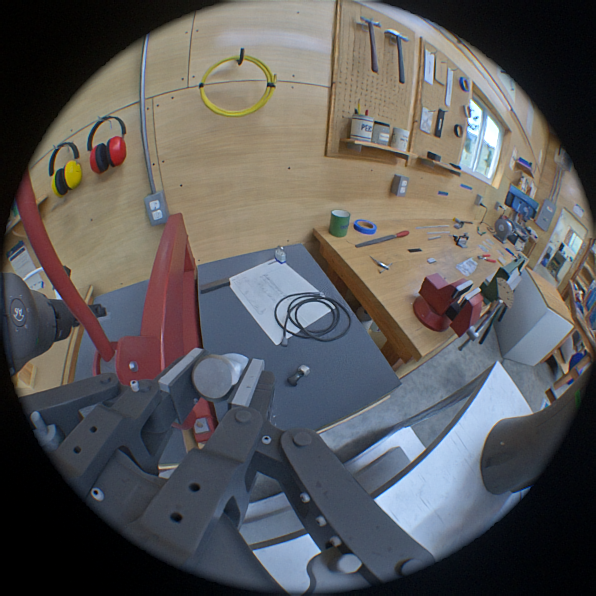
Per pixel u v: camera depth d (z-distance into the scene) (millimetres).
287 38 295
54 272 76
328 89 498
